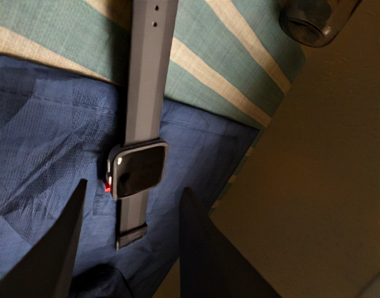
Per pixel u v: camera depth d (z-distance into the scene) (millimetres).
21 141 108
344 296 225
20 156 112
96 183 148
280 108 307
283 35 180
